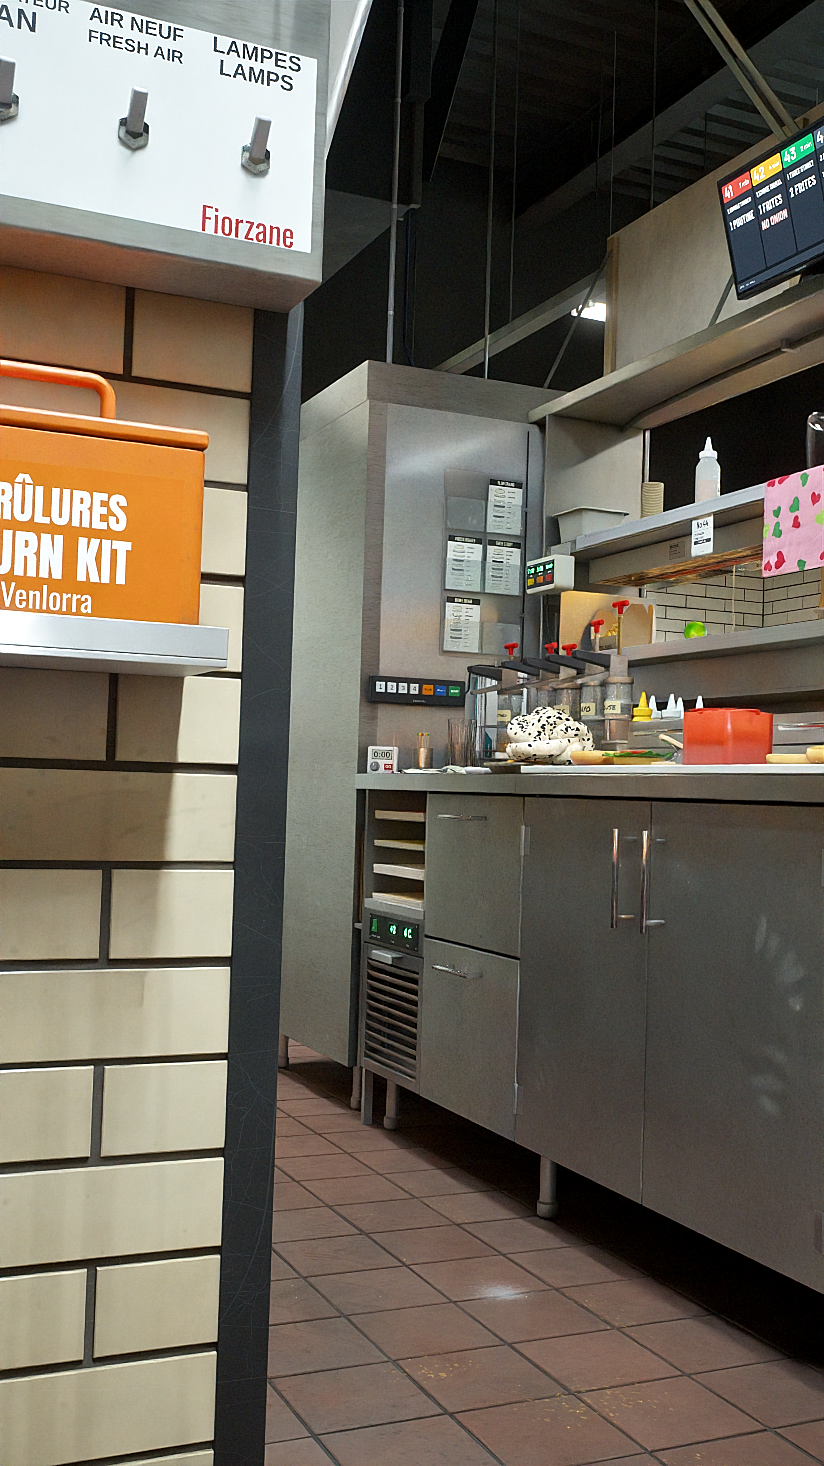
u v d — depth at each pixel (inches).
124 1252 38.05
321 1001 160.21
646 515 156.04
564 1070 110.14
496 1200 122.38
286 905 172.15
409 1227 114.02
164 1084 38.59
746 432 303.67
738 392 149.00
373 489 155.04
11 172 34.67
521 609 162.10
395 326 271.12
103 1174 37.86
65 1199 37.45
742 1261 108.13
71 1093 37.57
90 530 34.43
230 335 39.78
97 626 34.12
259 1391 39.40
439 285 275.05
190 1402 38.71
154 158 36.11
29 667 37.17
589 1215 118.81
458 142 267.18
